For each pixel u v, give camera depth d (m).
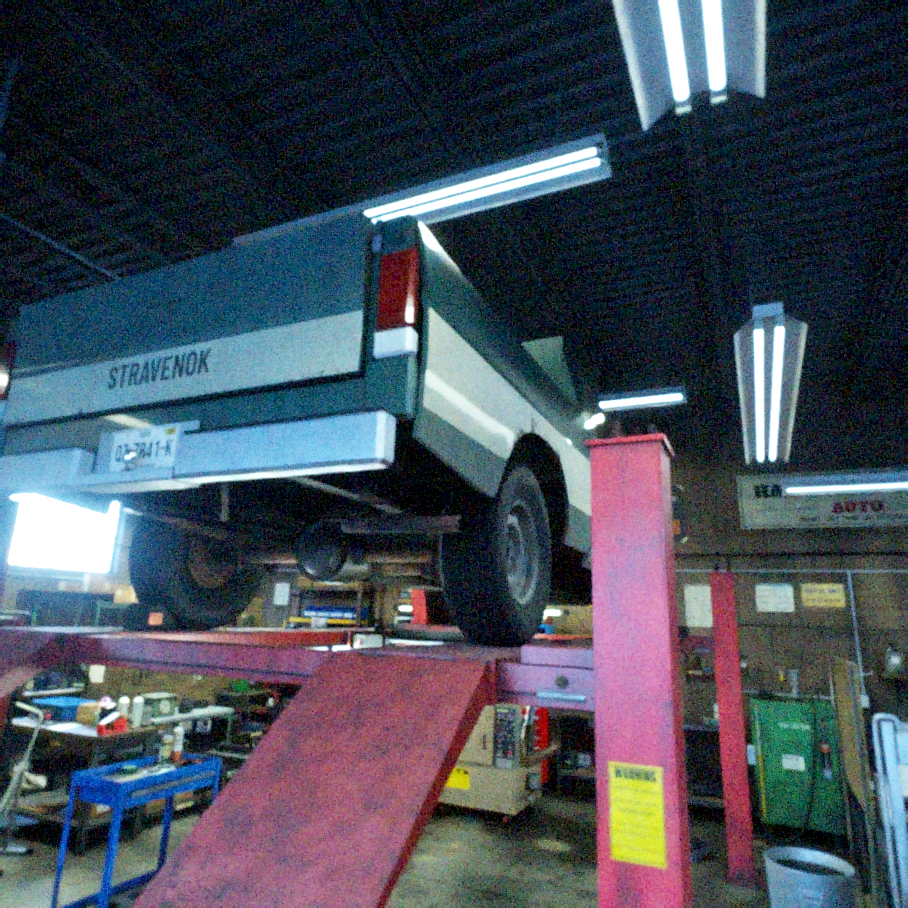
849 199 4.198
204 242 4.967
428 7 2.985
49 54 3.362
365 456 1.573
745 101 3.167
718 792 6.400
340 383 1.792
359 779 1.381
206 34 3.172
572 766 7.030
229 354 1.976
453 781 6.225
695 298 5.540
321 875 1.192
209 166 4.147
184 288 2.121
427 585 3.863
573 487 3.035
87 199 4.483
